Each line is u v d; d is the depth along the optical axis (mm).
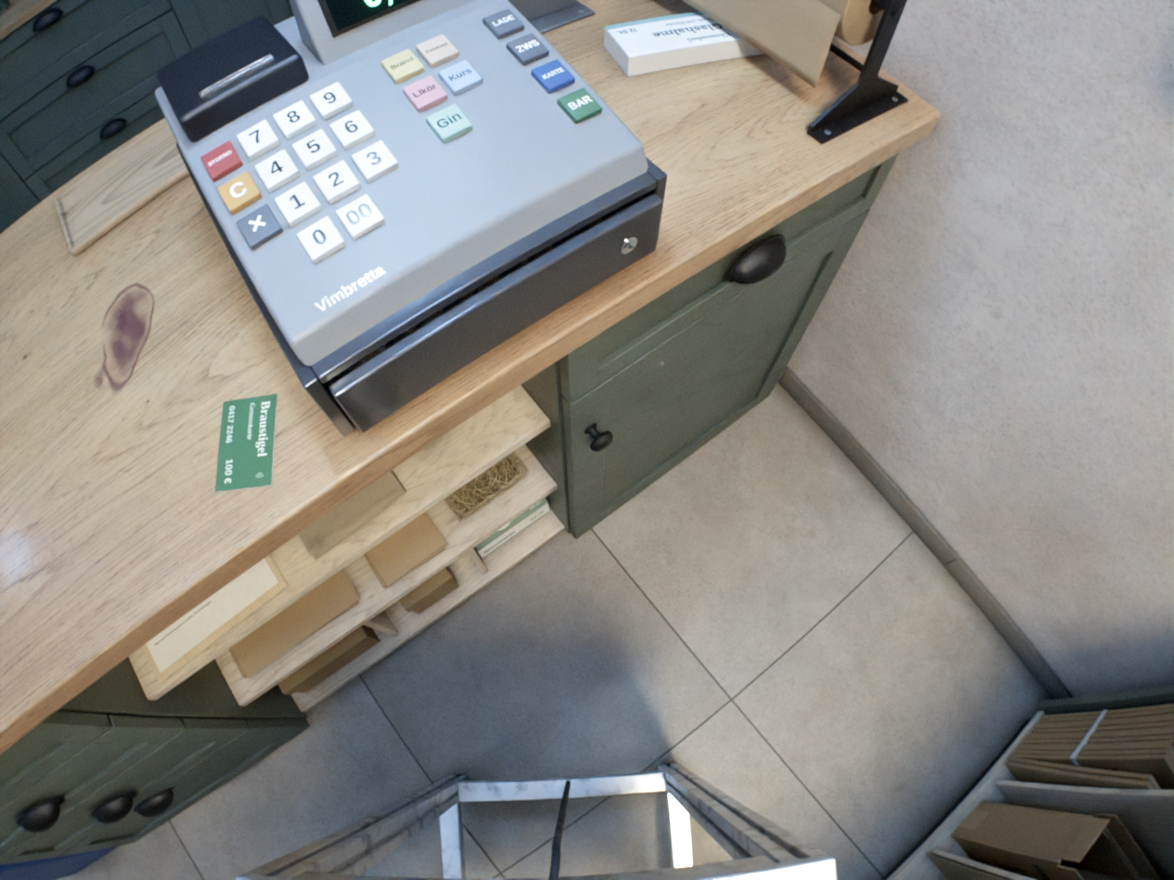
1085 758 900
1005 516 1144
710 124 671
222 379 534
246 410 521
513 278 478
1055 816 848
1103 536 936
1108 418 819
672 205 619
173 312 563
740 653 1328
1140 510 838
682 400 1058
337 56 469
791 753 1243
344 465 504
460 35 491
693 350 899
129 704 642
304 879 415
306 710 1168
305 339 420
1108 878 771
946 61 721
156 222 612
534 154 475
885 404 1289
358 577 1020
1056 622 1152
